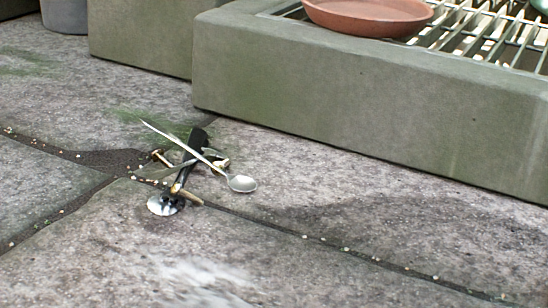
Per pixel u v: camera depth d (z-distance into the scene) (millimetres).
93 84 766
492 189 595
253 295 446
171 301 434
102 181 573
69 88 750
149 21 778
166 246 489
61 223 504
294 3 751
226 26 660
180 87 777
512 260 504
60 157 607
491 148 580
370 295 455
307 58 631
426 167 616
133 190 557
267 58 651
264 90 666
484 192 600
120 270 459
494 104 564
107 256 472
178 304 432
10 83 752
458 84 572
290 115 663
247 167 611
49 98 721
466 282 476
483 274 485
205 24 669
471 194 595
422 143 609
